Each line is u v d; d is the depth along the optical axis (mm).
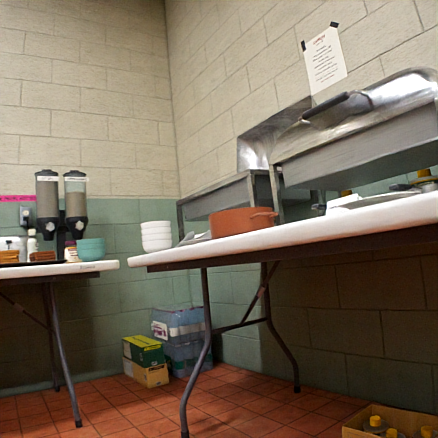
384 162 891
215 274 2367
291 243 722
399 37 1249
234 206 1362
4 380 1855
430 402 1171
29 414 1575
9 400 1777
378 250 1375
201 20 2456
